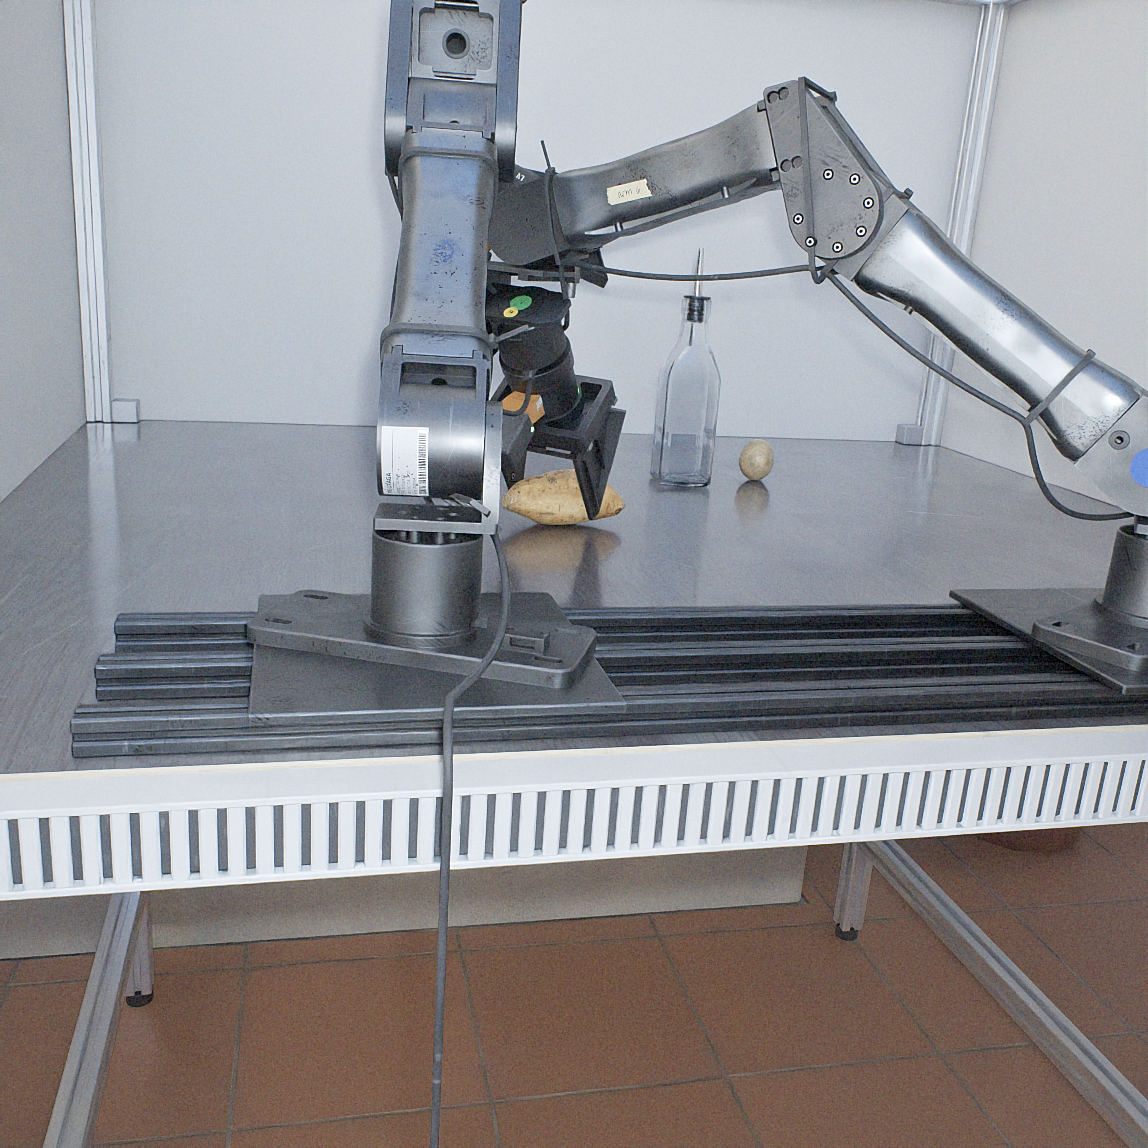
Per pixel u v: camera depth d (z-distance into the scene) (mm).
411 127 712
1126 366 1292
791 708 616
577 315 1510
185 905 1727
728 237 1528
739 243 1534
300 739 552
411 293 643
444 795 503
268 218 1384
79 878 505
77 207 1304
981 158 1550
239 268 1393
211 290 1392
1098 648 689
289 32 1330
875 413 1658
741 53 1462
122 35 1291
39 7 1132
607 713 589
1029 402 737
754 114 765
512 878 1841
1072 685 660
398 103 723
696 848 575
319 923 1787
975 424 1579
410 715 547
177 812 504
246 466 1189
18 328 1041
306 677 576
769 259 1551
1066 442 725
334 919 1791
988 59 1512
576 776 554
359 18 1344
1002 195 1517
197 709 548
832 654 692
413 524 599
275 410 1453
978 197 1566
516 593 738
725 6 1440
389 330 623
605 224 835
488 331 914
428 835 537
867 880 1850
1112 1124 1251
